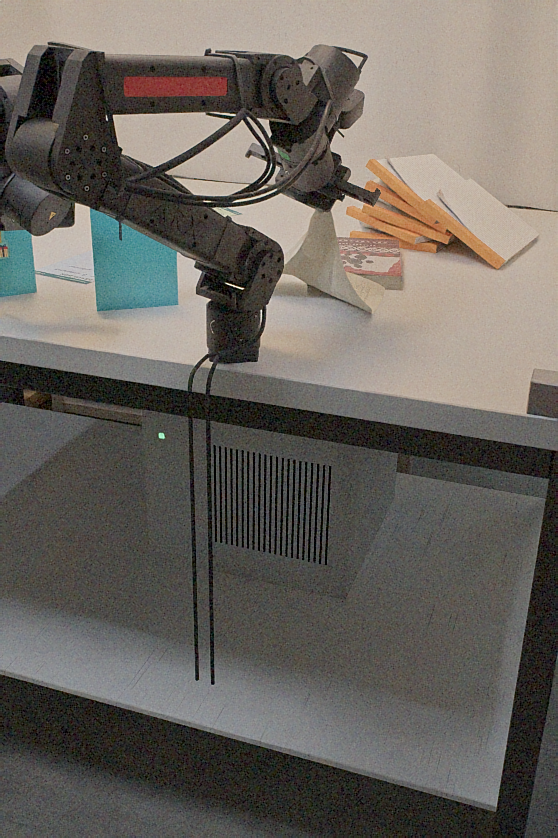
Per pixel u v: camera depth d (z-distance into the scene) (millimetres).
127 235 1150
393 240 1445
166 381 1048
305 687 1391
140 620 1528
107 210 856
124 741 1597
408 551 1724
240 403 1039
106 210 858
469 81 1689
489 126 1710
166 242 924
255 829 1438
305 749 1280
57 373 1107
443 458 982
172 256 1178
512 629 1523
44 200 958
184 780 1522
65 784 1511
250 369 1016
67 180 789
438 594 1605
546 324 1163
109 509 1841
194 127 1906
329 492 1508
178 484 1605
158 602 1572
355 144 1807
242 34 1799
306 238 1235
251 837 1424
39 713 1654
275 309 1198
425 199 1440
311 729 1314
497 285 1307
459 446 970
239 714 1338
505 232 1465
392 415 971
